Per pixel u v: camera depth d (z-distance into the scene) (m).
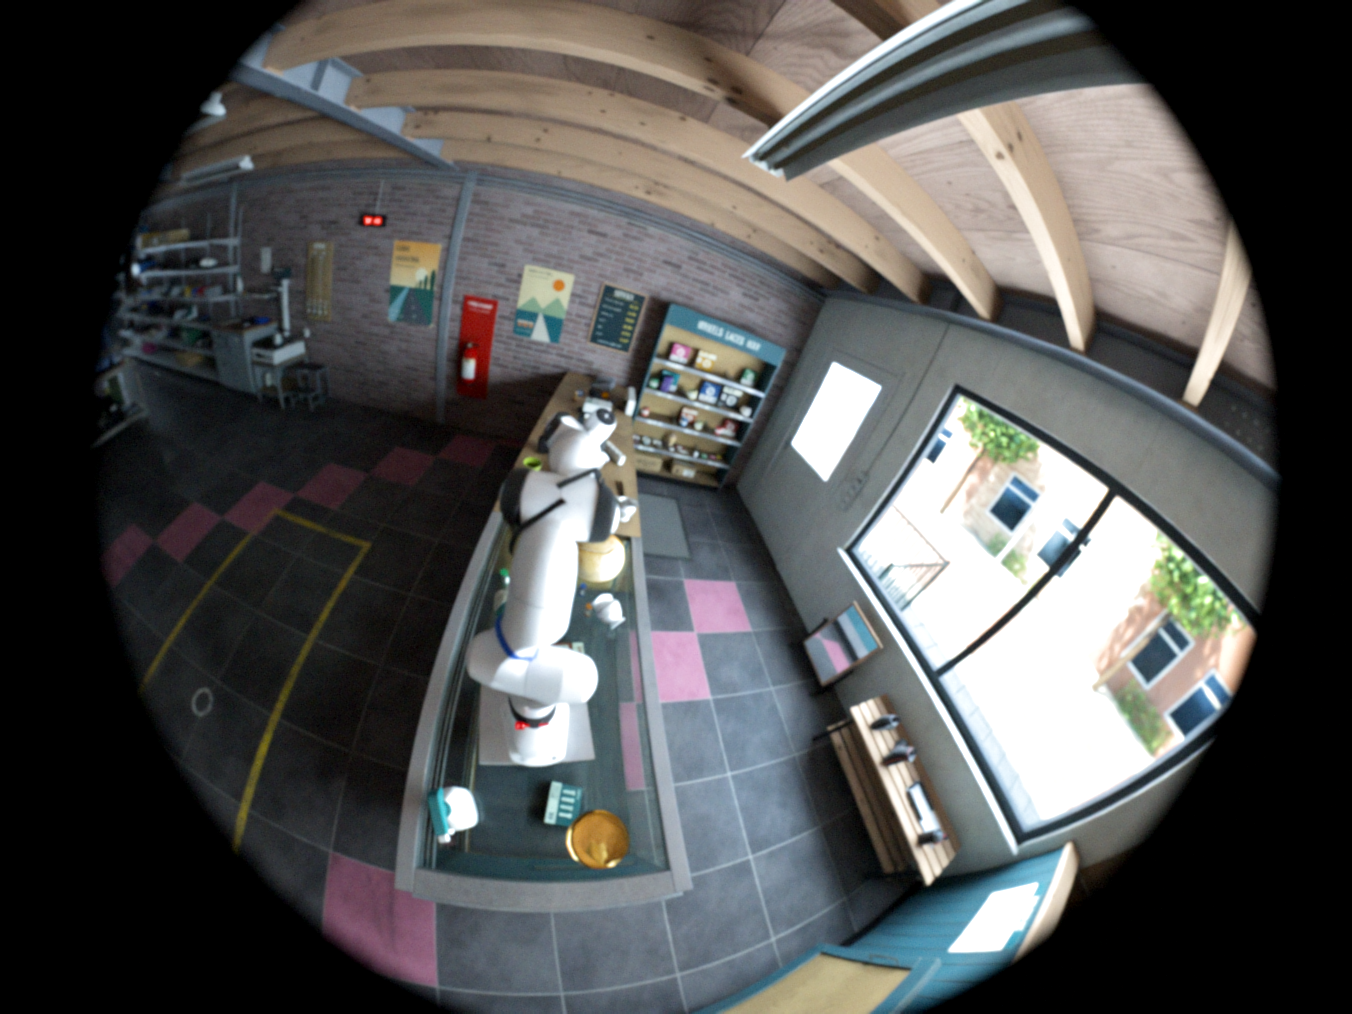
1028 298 0.942
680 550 2.739
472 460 2.660
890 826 0.913
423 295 2.192
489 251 2.175
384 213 1.626
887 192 0.817
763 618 2.350
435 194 1.720
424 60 0.431
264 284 1.322
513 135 1.184
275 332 1.630
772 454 3.525
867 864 0.708
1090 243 0.368
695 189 1.624
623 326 2.824
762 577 2.791
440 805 0.233
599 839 0.389
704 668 1.806
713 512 3.459
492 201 1.930
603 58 0.491
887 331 2.166
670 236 2.452
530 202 2.027
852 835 0.890
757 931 0.424
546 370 2.918
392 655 1.057
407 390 2.631
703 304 2.860
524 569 0.397
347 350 2.174
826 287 2.727
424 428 2.717
